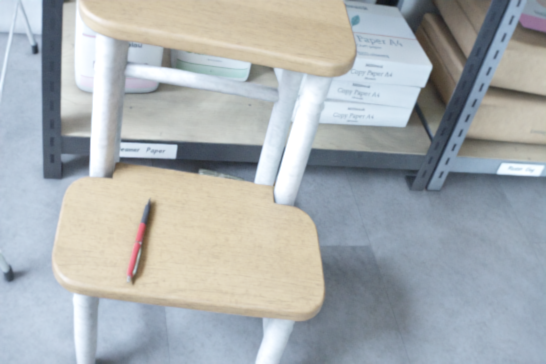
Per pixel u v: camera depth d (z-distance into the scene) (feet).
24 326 3.214
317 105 2.843
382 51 4.339
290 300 2.785
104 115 2.776
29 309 3.289
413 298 4.063
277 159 3.653
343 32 2.839
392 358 3.703
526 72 4.546
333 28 2.839
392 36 4.526
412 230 4.493
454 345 3.883
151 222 2.875
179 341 3.420
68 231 2.714
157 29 2.484
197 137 4.051
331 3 2.998
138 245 2.726
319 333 3.696
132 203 2.920
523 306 4.266
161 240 2.821
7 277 3.331
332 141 4.380
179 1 2.662
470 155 4.717
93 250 2.684
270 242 2.982
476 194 4.971
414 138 4.664
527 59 4.479
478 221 4.753
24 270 3.442
